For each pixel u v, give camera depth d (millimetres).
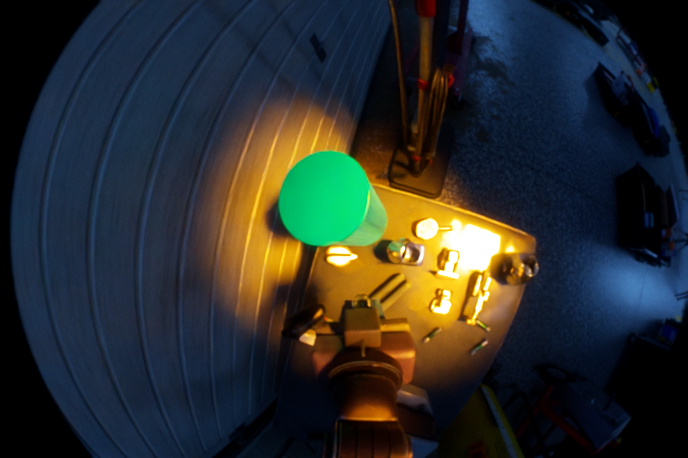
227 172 398
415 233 508
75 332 82
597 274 682
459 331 465
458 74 839
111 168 153
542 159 839
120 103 128
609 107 537
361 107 1061
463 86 970
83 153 96
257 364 663
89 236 134
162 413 232
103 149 131
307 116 623
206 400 393
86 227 126
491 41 907
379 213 359
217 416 433
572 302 737
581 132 731
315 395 546
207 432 369
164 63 164
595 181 706
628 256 560
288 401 568
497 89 913
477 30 933
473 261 469
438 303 470
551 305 785
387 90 1084
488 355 435
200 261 378
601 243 683
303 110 590
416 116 804
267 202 565
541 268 824
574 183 768
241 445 499
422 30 223
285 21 347
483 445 353
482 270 461
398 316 505
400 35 348
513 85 880
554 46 720
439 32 454
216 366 447
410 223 512
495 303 446
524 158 873
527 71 841
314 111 649
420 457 291
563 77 739
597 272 683
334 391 140
